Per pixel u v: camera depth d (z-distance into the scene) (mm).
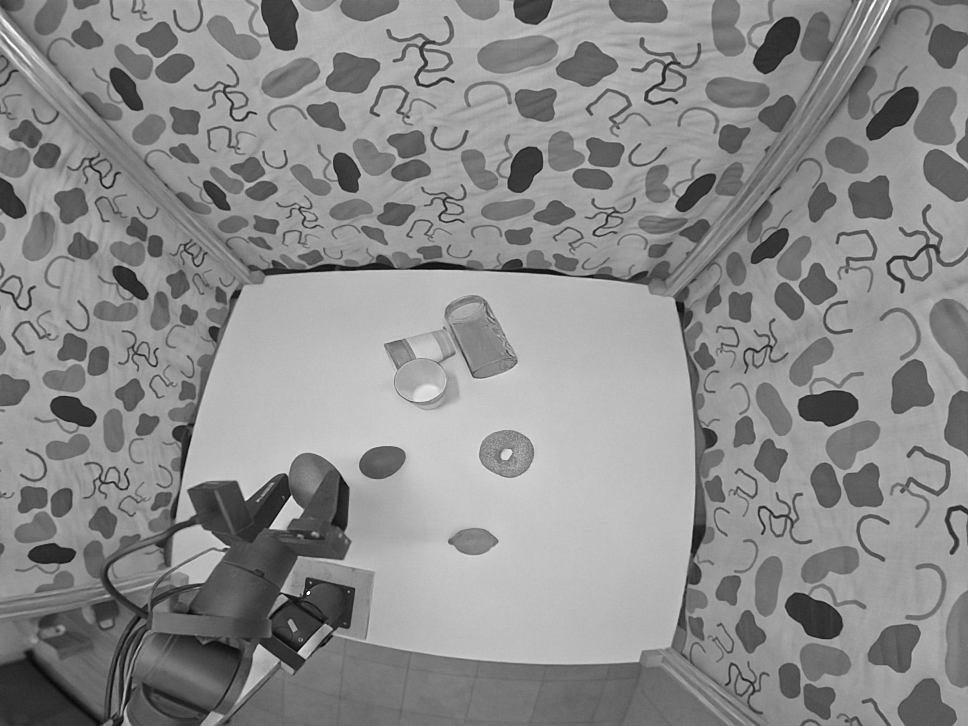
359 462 512
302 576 494
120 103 242
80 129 234
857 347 180
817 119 128
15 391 276
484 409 555
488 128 323
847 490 181
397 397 583
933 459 86
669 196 368
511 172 393
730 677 236
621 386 532
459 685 1083
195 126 313
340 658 1186
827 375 224
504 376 568
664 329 551
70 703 1005
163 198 421
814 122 134
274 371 638
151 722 105
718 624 301
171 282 532
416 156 399
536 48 201
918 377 110
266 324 680
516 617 439
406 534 508
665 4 103
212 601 177
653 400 515
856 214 144
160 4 114
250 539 226
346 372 613
